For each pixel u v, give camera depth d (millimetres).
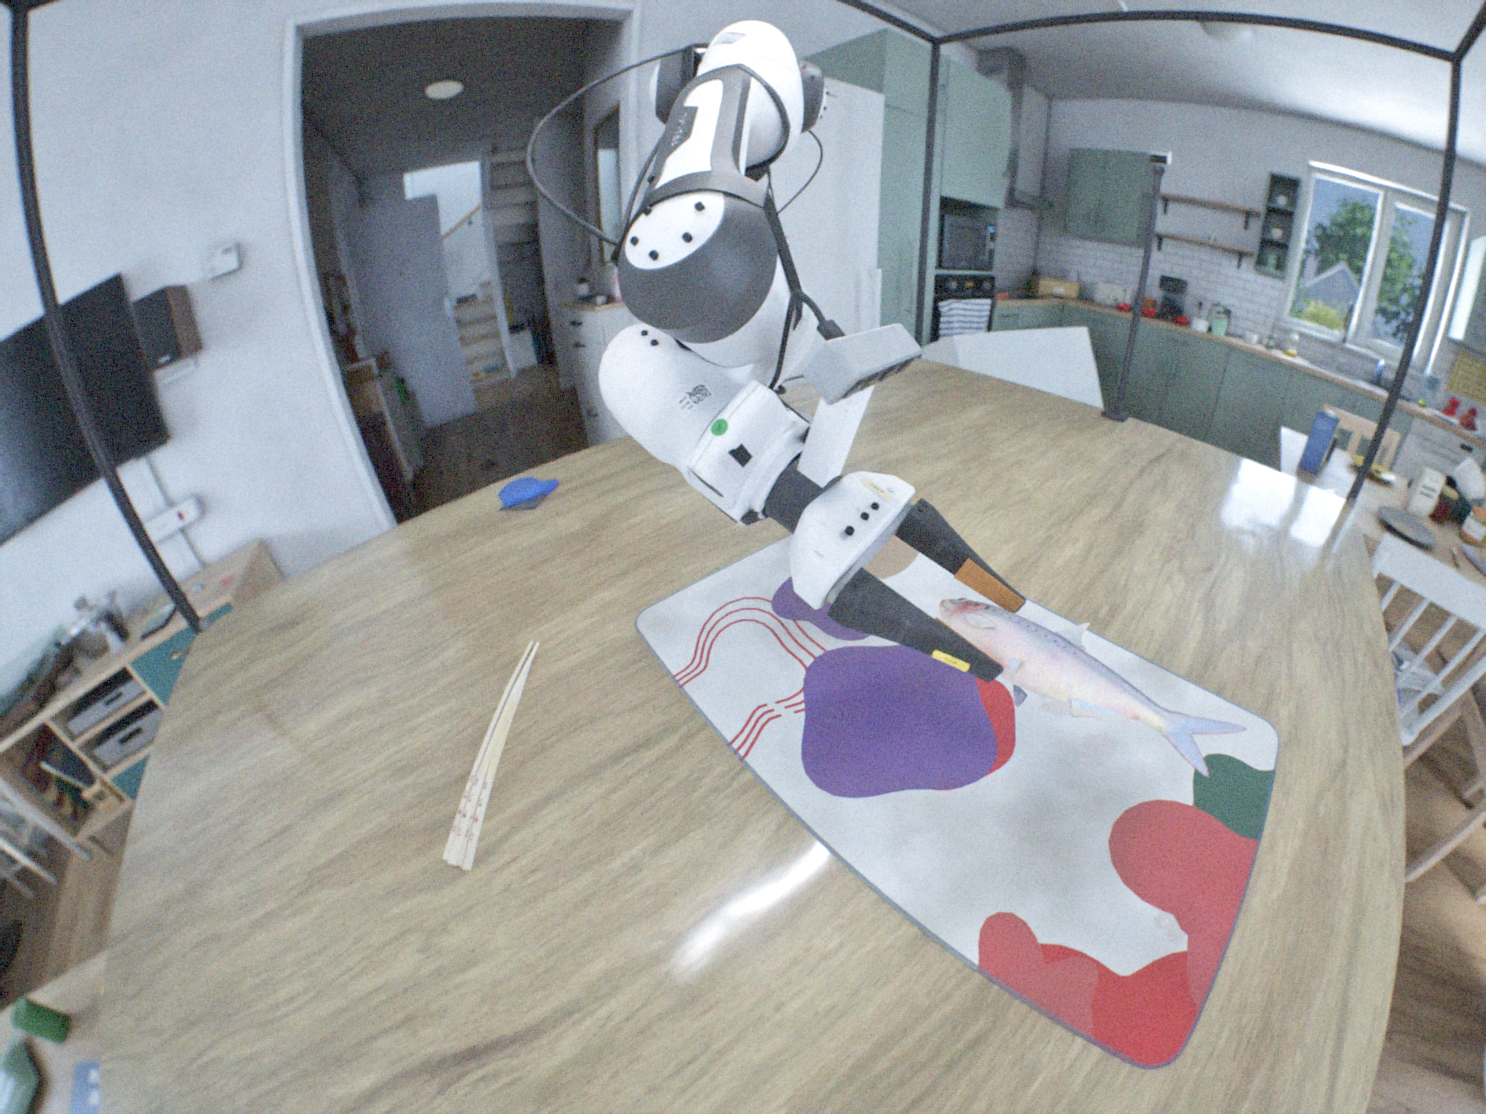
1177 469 858
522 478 686
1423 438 1954
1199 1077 130
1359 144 1801
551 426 3113
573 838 248
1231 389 2783
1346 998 141
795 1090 140
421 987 115
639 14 1040
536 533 559
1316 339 2637
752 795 306
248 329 528
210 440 494
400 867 176
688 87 254
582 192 3233
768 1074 146
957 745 355
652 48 1171
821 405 275
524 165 3496
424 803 226
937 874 264
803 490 303
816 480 305
